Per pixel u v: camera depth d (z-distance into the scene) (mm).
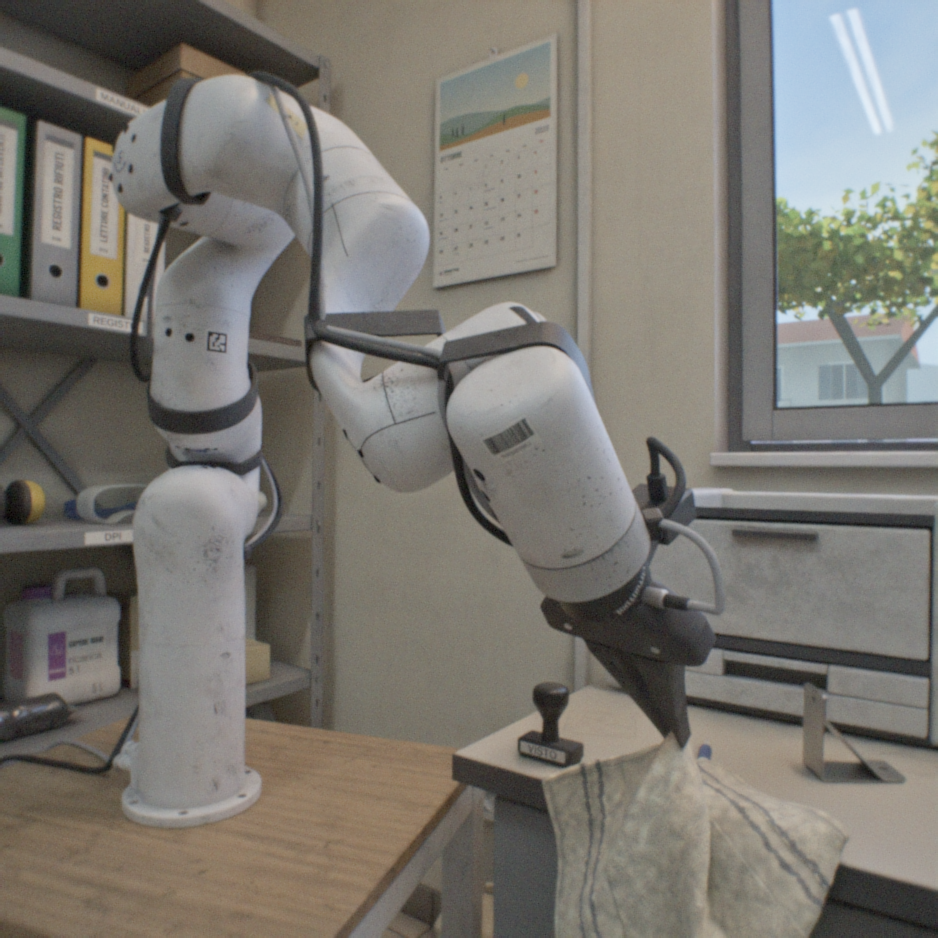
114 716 1350
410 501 1613
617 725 713
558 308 1399
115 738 829
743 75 1245
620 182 1325
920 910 428
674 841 504
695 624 432
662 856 508
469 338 409
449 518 1548
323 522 1688
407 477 427
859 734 684
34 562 1522
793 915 441
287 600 1853
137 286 1364
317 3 1823
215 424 656
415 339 1611
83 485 1592
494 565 1479
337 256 475
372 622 1677
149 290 615
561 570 401
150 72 1544
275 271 1899
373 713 1672
